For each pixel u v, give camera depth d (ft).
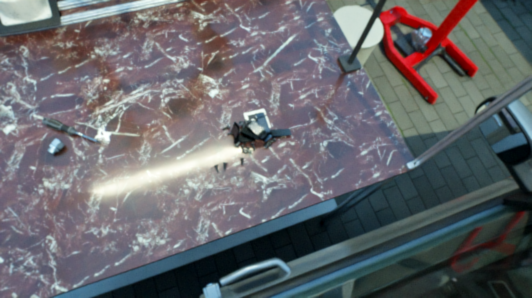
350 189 3.166
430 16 8.379
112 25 3.618
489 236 3.001
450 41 7.737
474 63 7.930
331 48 3.793
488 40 8.270
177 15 3.756
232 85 3.477
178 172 3.063
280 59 3.665
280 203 3.046
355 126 3.435
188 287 5.458
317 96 3.529
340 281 2.744
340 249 3.198
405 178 6.592
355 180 3.206
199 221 2.913
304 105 3.471
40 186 2.888
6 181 2.876
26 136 3.047
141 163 3.061
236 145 3.197
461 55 7.610
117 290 5.330
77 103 3.225
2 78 3.247
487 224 3.046
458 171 6.770
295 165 3.204
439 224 2.977
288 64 3.650
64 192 2.891
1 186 2.856
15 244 2.693
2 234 2.713
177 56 3.546
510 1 8.870
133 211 2.890
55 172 2.949
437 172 6.713
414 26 8.048
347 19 6.575
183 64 3.515
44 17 3.449
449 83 7.615
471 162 6.881
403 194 6.459
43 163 2.968
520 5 8.836
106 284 4.673
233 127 3.131
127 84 3.358
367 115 3.500
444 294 4.654
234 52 3.640
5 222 2.749
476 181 6.724
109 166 3.020
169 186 3.005
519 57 8.146
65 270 2.656
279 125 3.353
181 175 3.055
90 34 3.546
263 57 3.653
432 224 3.003
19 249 2.682
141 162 3.064
